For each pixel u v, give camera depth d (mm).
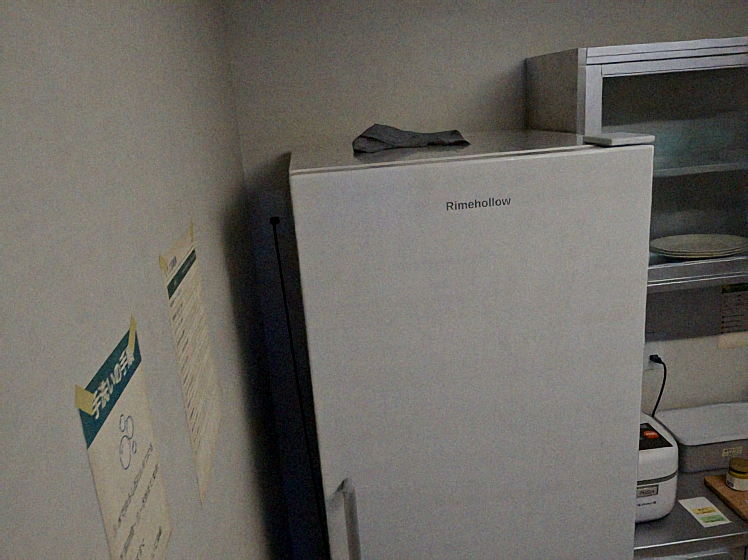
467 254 1046
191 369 749
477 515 1188
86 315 432
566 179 1030
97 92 505
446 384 1106
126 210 552
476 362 1101
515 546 1216
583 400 1146
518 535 1210
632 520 1230
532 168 1019
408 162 1056
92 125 485
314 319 1047
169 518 587
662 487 1568
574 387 1136
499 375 1113
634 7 1630
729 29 1672
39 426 346
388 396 1100
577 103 1359
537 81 1568
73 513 379
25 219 355
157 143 696
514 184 1023
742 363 1955
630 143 1032
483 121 1666
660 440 1600
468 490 1170
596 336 1113
